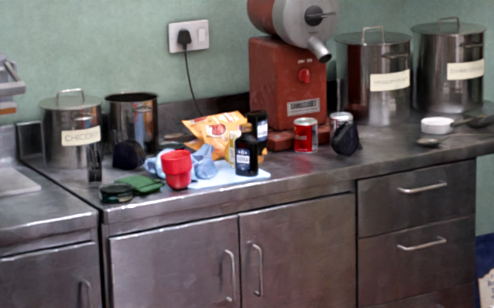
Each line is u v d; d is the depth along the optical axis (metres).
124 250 3.428
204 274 3.560
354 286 3.813
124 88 4.028
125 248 3.429
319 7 3.857
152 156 3.874
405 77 4.170
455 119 4.222
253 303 3.656
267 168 3.720
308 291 3.738
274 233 3.642
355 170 3.730
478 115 4.188
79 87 3.956
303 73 3.947
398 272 3.880
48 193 3.534
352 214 3.757
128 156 3.721
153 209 3.444
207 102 4.145
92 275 3.398
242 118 3.940
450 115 4.276
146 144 3.869
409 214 3.856
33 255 3.308
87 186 3.589
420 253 3.906
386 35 4.221
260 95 4.027
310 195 3.698
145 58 4.042
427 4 4.511
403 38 4.165
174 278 3.518
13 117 3.875
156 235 3.465
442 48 4.250
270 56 3.940
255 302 3.658
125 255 3.433
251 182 3.588
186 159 3.498
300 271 3.710
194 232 3.519
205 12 4.109
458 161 3.917
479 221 4.820
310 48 3.864
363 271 3.817
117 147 3.733
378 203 3.794
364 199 3.767
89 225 3.364
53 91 3.919
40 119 3.917
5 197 3.508
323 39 3.902
